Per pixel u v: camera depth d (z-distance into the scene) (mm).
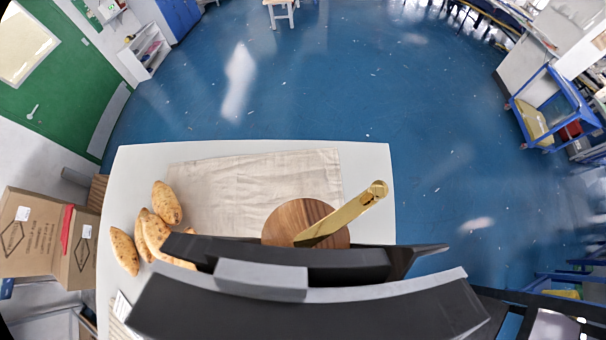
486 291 565
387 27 1894
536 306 251
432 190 1132
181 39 2039
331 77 1515
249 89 1504
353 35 1786
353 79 1501
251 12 2195
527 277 748
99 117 1238
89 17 667
